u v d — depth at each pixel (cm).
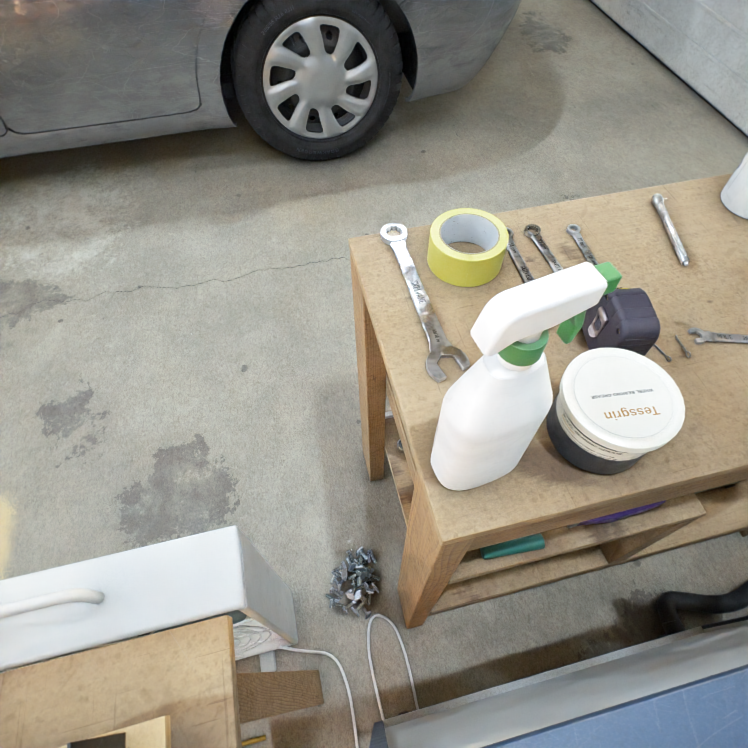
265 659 106.7
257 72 172.5
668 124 221.9
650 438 45.6
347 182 200.3
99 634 62.8
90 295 167.2
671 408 47.4
